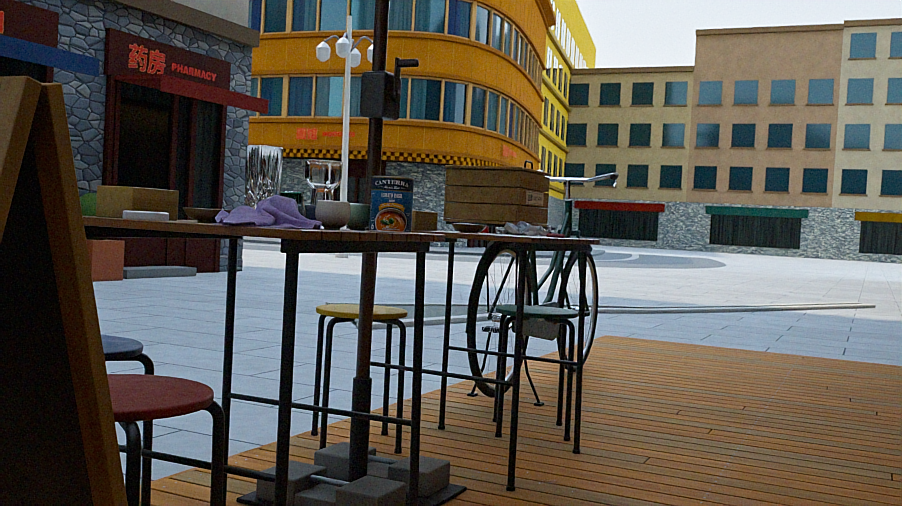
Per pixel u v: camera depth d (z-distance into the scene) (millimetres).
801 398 4289
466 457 2857
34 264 975
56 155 910
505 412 3591
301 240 1486
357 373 2369
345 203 1695
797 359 5736
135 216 1595
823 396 4381
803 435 3461
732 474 2826
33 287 985
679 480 2722
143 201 1690
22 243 975
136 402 1331
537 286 4075
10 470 1087
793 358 5776
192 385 1486
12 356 1031
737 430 3486
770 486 2710
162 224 1547
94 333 967
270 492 2262
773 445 3260
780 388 4552
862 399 4355
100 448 994
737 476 2805
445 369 3216
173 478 2465
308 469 2331
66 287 952
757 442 3295
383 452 2868
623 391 4220
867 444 3362
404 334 2851
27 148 935
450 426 3286
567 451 3019
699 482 2712
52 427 1031
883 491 2720
